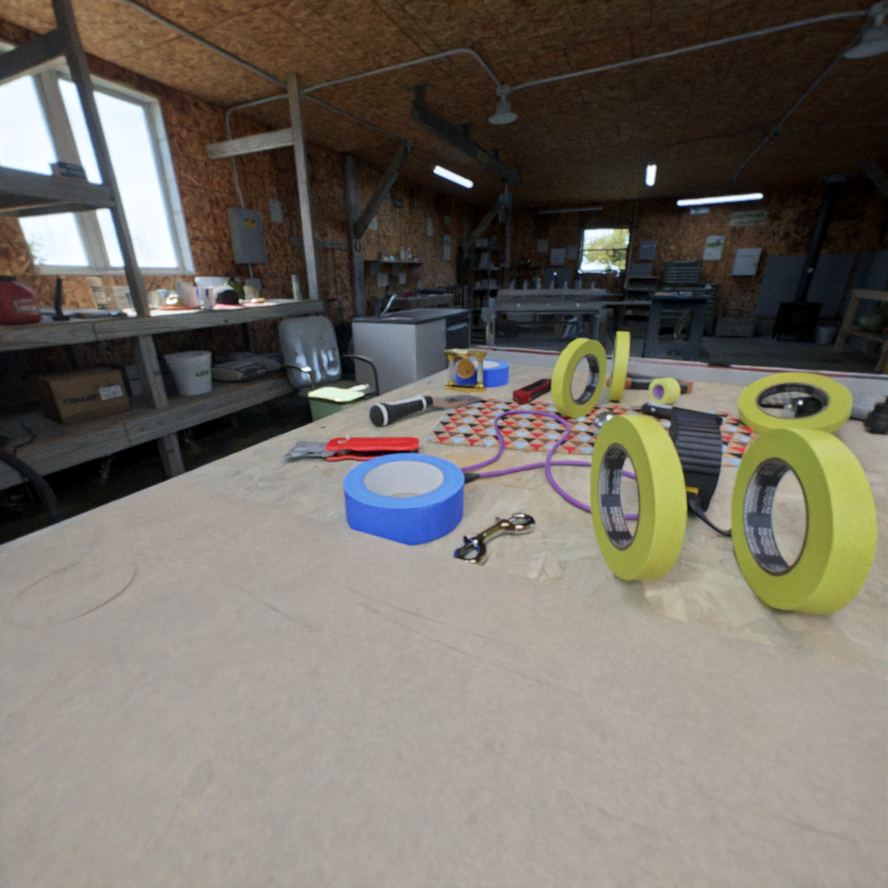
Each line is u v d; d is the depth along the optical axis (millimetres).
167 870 161
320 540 361
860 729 208
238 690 229
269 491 470
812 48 2847
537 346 2672
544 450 563
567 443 582
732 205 7796
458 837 169
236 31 2506
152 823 175
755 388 651
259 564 331
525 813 176
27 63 2059
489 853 164
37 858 165
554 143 4691
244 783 187
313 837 169
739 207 7763
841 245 7359
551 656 248
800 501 434
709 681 232
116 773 193
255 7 2291
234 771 192
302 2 2251
